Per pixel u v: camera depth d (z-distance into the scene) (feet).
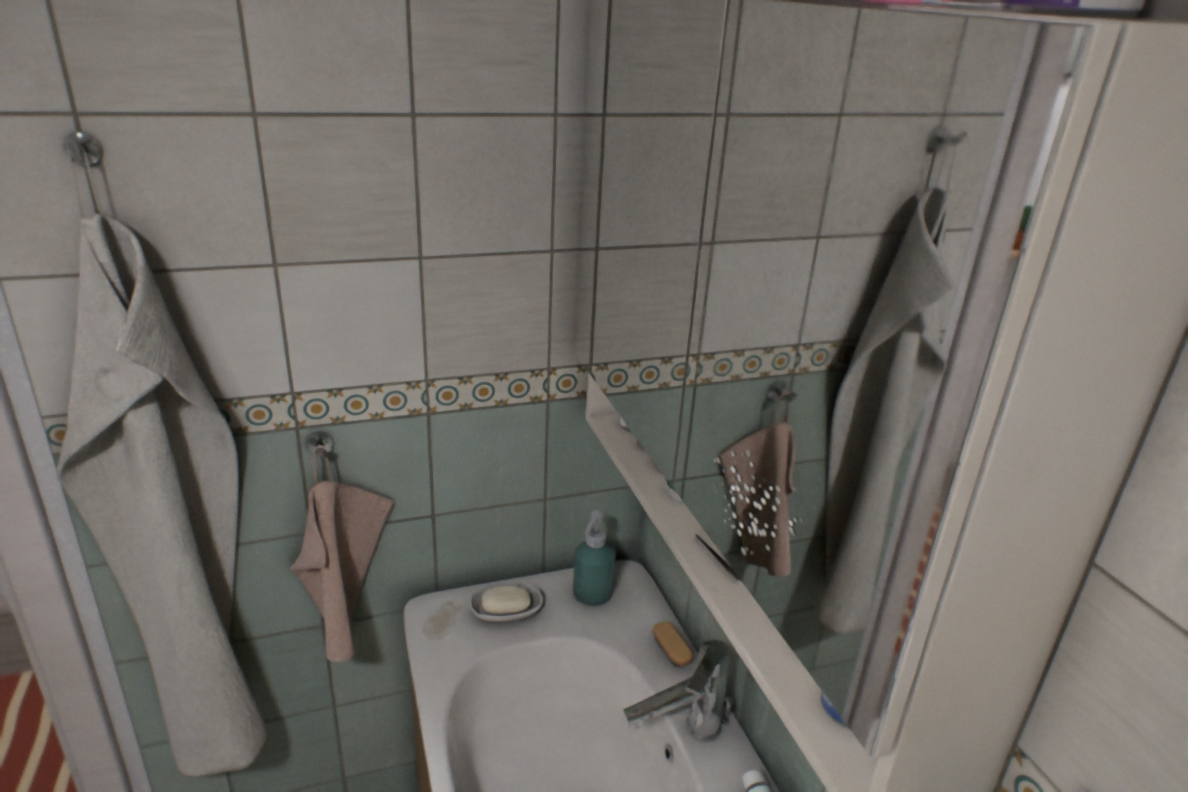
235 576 4.383
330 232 3.725
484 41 3.564
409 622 4.539
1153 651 1.903
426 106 3.610
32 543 3.931
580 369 4.472
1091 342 1.676
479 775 4.160
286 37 3.323
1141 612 1.921
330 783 5.296
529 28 3.597
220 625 4.145
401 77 3.525
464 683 4.244
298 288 3.794
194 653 4.107
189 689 4.212
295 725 4.983
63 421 3.736
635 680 4.313
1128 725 1.985
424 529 4.628
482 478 4.594
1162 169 1.522
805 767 3.485
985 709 2.206
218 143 3.420
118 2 3.101
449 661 4.298
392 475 4.403
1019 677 2.186
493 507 4.716
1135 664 1.950
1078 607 2.086
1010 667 2.149
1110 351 1.707
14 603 4.091
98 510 3.946
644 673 4.289
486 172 3.824
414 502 4.525
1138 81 1.412
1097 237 1.548
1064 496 1.885
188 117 3.343
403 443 4.335
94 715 4.478
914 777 2.252
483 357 4.254
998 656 2.106
